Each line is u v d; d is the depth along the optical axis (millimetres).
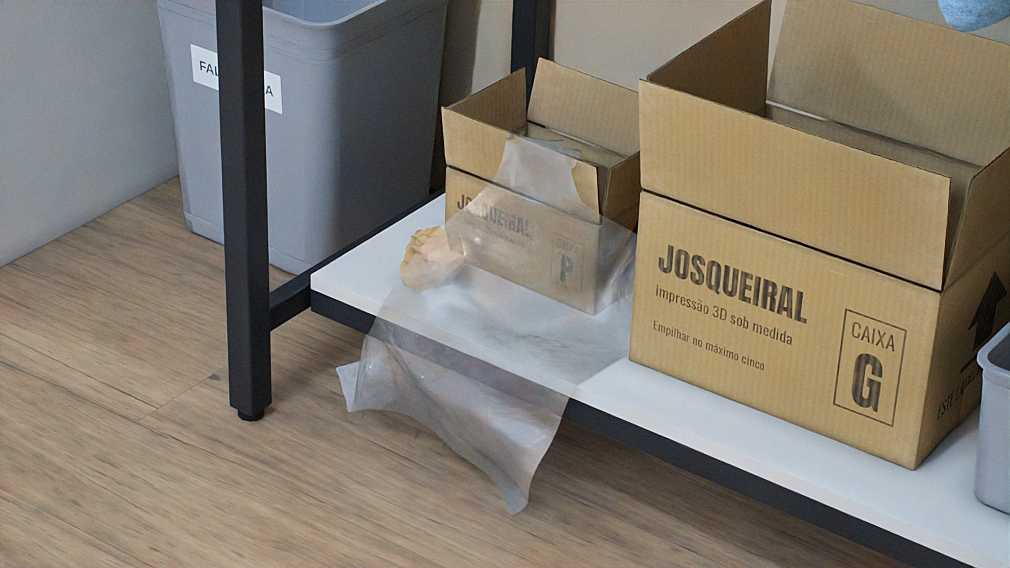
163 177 2970
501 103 2523
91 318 2677
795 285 2187
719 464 2238
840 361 2194
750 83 2386
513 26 2727
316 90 2606
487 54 2833
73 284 2743
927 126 2336
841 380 2203
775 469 2197
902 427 2183
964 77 2304
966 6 1670
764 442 2233
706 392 2308
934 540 2116
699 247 2237
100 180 2869
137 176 2926
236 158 2329
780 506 2213
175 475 2409
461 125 2425
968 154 2317
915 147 2513
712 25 2610
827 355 2200
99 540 2308
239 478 2408
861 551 2334
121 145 2880
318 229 2716
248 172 2334
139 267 2783
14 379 2559
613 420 2301
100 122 2833
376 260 2518
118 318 2679
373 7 2601
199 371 2585
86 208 2864
